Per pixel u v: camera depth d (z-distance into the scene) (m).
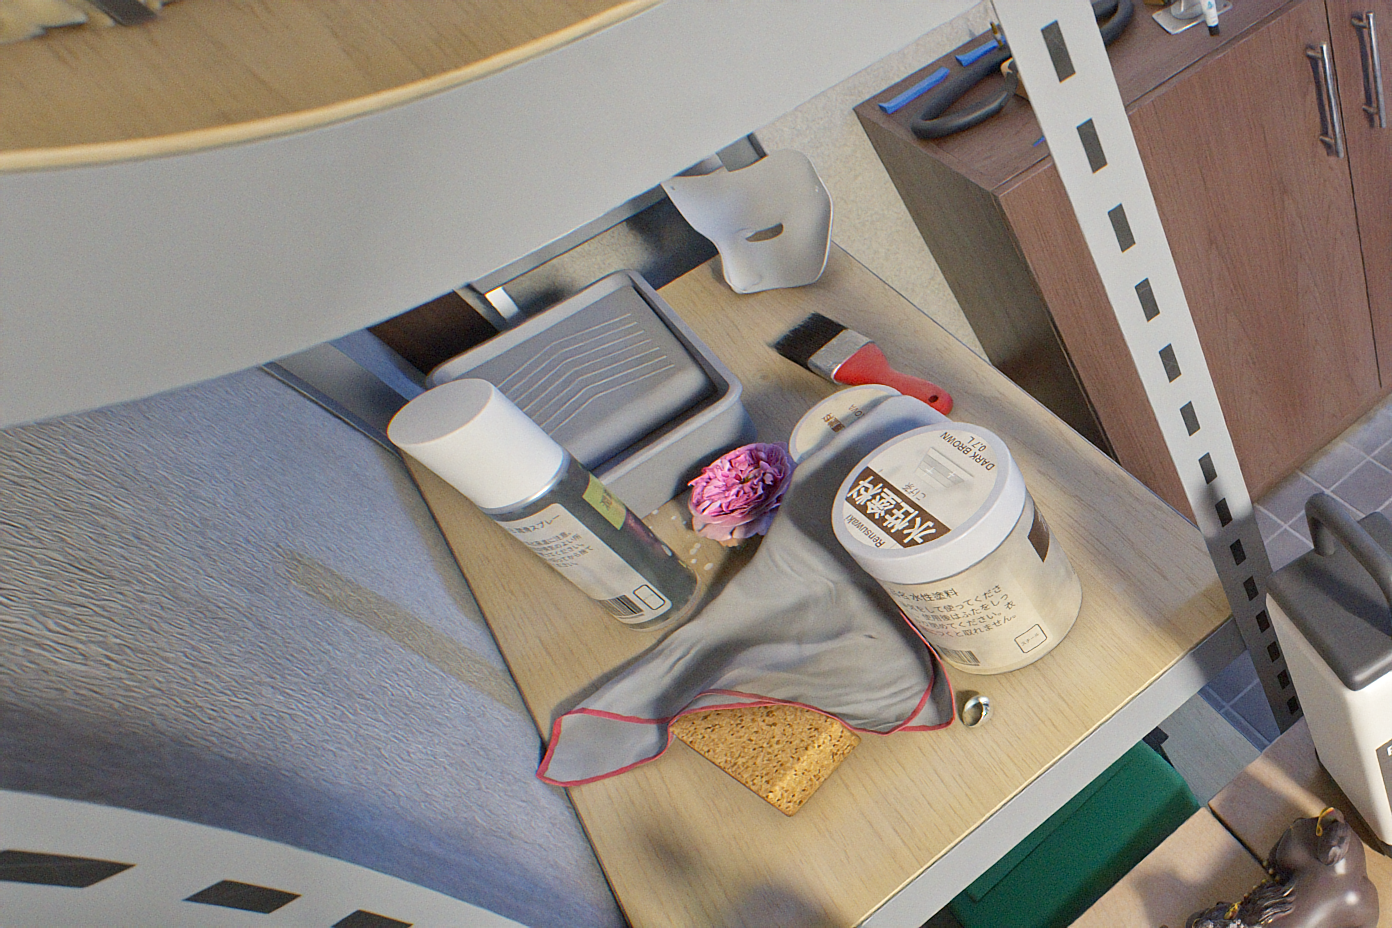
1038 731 0.655
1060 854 0.902
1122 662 0.674
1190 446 0.561
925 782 0.649
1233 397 1.777
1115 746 0.671
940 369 0.899
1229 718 1.762
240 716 0.502
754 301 1.023
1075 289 1.452
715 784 0.682
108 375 0.298
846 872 0.623
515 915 0.544
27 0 0.314
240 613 0.572
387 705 0.604
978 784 0.641
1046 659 0.688
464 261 0.318
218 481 0.682
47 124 0.288
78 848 0.352
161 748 0.456
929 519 0.599
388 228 0.306
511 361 0.961
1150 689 0.662
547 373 0.946
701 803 0.675
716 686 0.681
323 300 0.307
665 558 0.760
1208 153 1.477
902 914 0.621
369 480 0.879
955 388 0.879
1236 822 0.688
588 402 0.922
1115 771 0.938
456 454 0.632
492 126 0.307
